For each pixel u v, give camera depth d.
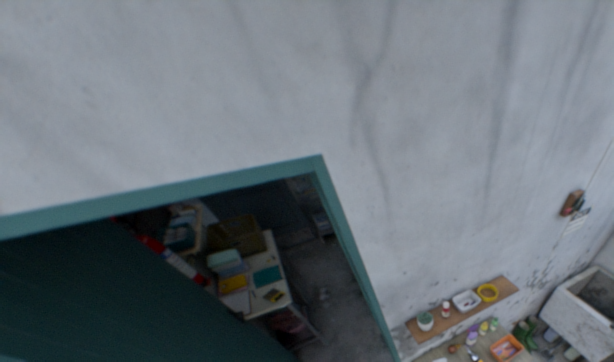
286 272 2.476
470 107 0.575
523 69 0.579
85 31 0.273
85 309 0.726
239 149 0.411
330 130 0.460
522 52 0.550
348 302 2.959
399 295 0.962
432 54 0.462
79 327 0.687
